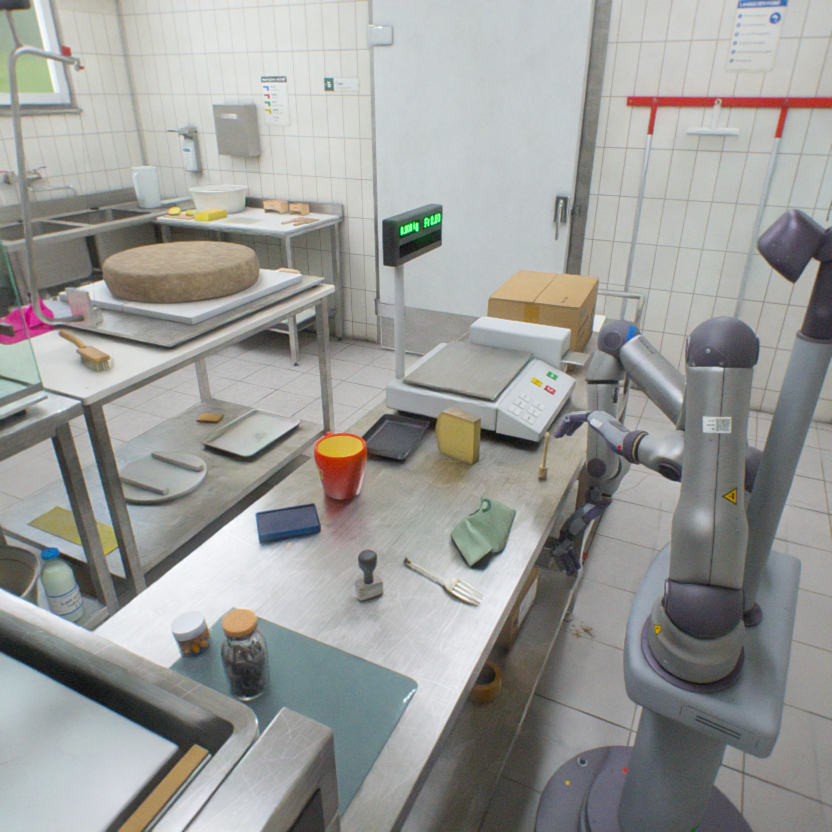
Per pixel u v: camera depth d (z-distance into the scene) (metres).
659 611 1.020
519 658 1.869
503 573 1.150
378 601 1.086
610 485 1.494
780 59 3.069
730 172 3.345
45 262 3.867
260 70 4.282
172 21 4.423
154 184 4.654
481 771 1.559
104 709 0.625
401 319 1.637
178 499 2.592
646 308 3.811
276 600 1.088
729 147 3.303
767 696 1.017
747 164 3.298
